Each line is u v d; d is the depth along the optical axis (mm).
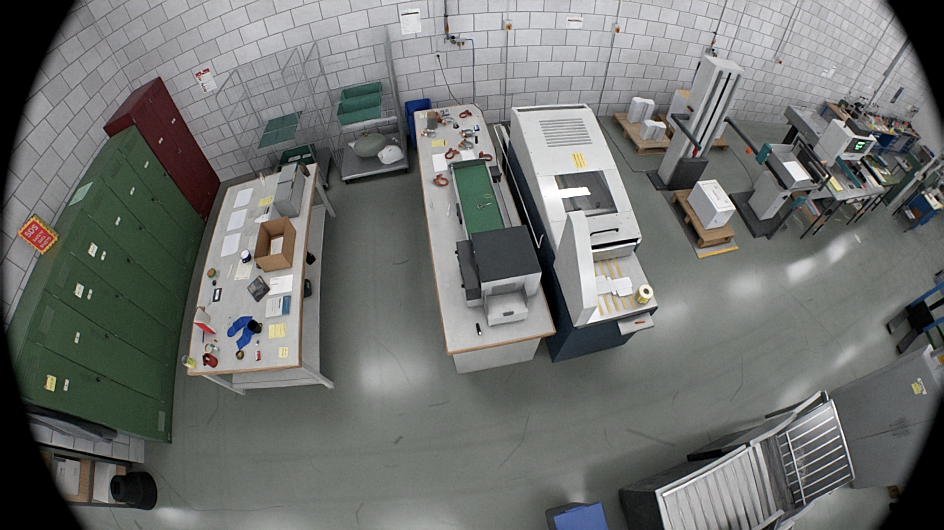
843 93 4448
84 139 1854
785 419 1567
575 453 2454
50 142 1427
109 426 1578
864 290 3080
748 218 3659
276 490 2201
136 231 2364
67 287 1422
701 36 3630
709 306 3107
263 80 3235
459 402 2708
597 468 2373
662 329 3002
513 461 2440
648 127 4083
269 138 3330
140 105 2309
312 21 2860
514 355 2682
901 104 4646
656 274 3322
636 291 2265
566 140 2551
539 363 2879
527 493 2293
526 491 2303
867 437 1721
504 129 3371
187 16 2208
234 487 2153
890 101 4570
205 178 3747
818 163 3048
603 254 2333
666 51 3861
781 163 2887
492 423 2612
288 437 2475
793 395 2490
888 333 2668
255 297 2323
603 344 2675
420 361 2896
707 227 3432
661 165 3960
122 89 2317
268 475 2266
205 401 2563
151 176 2613
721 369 2742
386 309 3156
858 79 4070
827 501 1784
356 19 2997
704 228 3468
